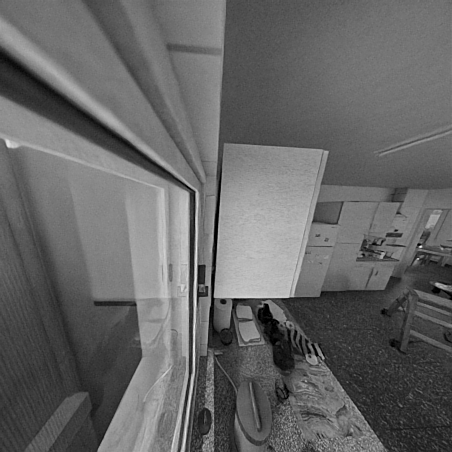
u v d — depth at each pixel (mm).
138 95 51
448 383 960
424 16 272
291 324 715
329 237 1597
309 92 457
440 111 520
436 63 355
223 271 404
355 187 2121
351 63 363
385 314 1591
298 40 318
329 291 2001
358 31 298
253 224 371
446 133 607
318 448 359
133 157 66
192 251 265
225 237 376
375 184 1917
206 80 73
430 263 3304
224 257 392
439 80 400
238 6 268
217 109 95
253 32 306
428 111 522
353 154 940
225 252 388
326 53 342
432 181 1622
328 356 1109
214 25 51
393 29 293
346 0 255
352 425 399
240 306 828
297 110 542
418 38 306
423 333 1356
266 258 399
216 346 611
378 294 1974
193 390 352
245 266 403
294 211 367
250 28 300
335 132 685
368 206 1619
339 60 357
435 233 3340
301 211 368
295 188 351
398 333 1345
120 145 53
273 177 341
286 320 767
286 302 1733
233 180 339
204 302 393
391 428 750
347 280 1881
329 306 1689
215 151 168
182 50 60
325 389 477
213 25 51
